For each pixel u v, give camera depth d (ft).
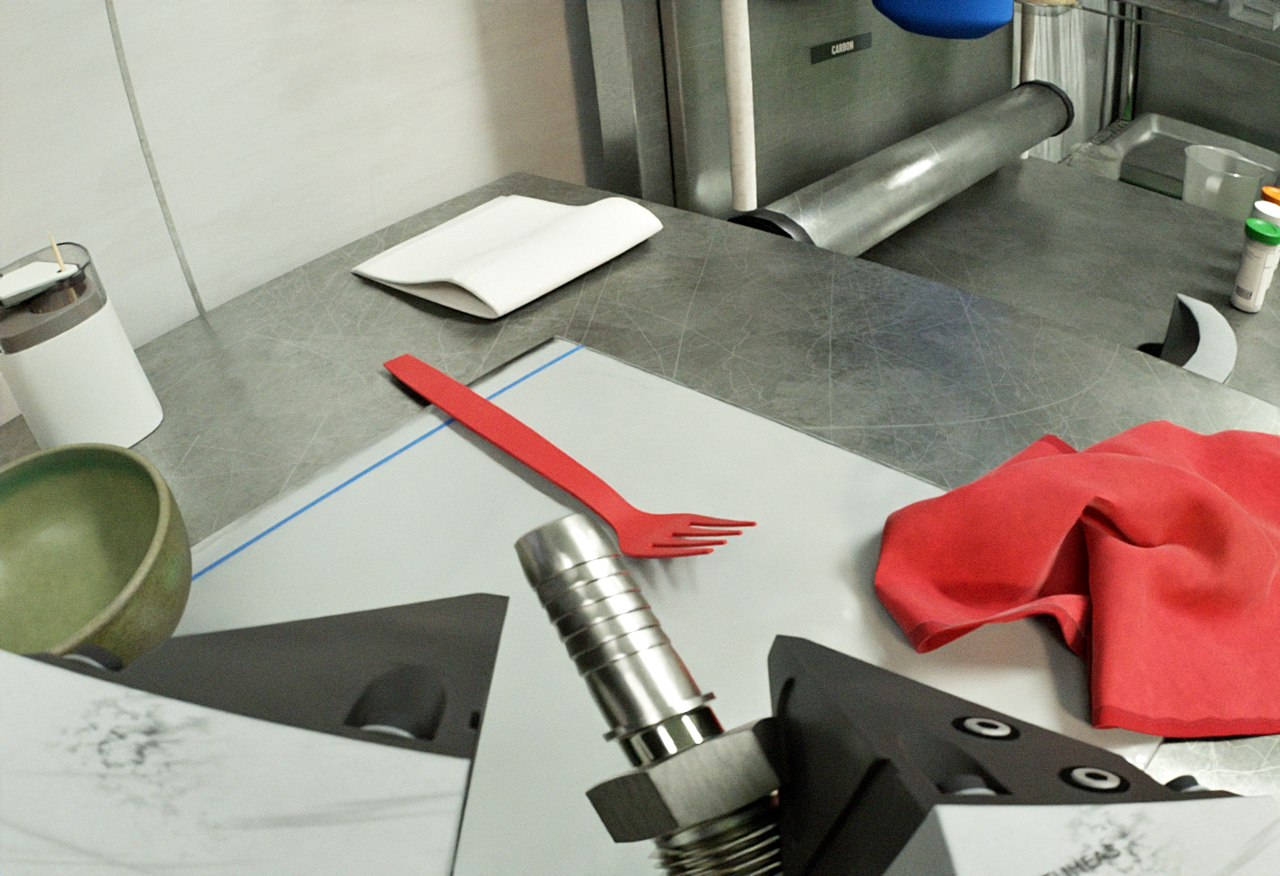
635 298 1.490
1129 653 0.788
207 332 1.530
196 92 1.444
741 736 0.377
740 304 1.454
